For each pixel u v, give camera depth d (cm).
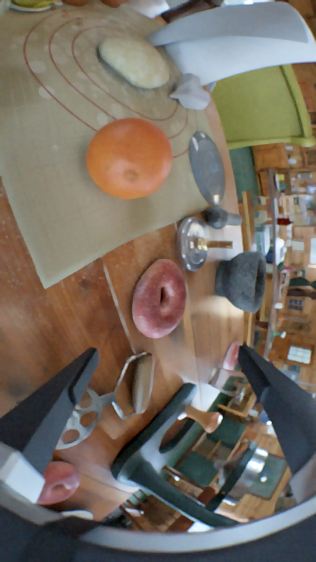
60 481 12.5
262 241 281.3
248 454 19.0
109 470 21.7
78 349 17.4
